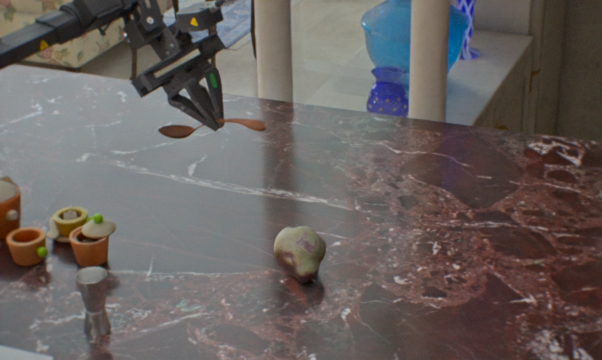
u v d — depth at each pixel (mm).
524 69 2995
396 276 1728
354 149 2122
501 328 1603
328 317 1634
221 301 1676
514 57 2899
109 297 1691
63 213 1850
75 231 1776
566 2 3365
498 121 2803
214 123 1599
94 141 2172
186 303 1673
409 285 1705
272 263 1767
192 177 2032
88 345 1585
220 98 1609
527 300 1664
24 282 1733
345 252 1793
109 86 2413
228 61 5086
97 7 1511
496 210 1905
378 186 1989
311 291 1695
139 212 1921
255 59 5102
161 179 2027
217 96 1605
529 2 3006
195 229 1866
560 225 1857
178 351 1568
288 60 2372
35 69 2504
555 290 1686
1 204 1811
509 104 2919
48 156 2118
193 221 1890
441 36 2211
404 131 2188
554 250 1787
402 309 1648
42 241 1767
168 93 1595
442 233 1840
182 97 1606
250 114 2272
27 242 1798
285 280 1723
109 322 1616
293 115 2264
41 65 5076
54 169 2070
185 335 1601
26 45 1471
